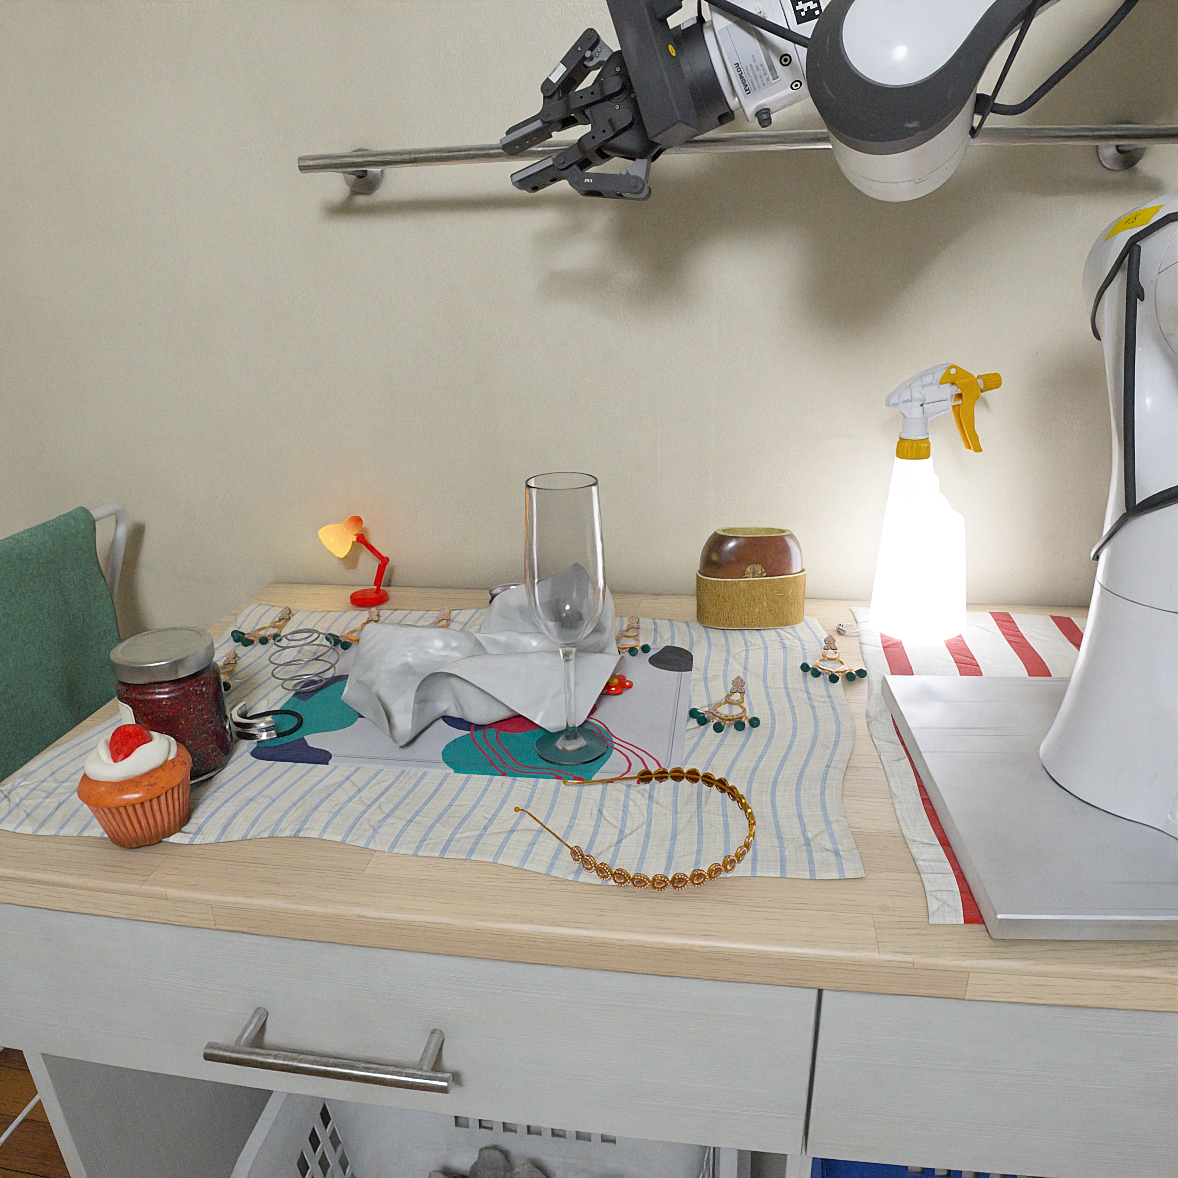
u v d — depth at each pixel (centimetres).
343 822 63.9
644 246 92.0
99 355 105.5
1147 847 55.4
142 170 97.1
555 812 64.5
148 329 103.4
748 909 54.6
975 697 74.8
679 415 97.5
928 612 88.1
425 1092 62.4
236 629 97.7
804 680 82.7
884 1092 56.1
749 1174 119.6
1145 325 54.0
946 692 75.8
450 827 63.0
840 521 98.8
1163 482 53.4
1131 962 49.0
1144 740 57.0
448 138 91.2
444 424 102.0
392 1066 57.2
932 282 88.9
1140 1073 52.6
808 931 52.6
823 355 93.0
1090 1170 55.9
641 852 59.9
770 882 56.8
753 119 65.1
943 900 54.3
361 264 97.1
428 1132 124.0
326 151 93.5
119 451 109.6
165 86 93.5
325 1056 62.8
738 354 94.3
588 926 53.6
